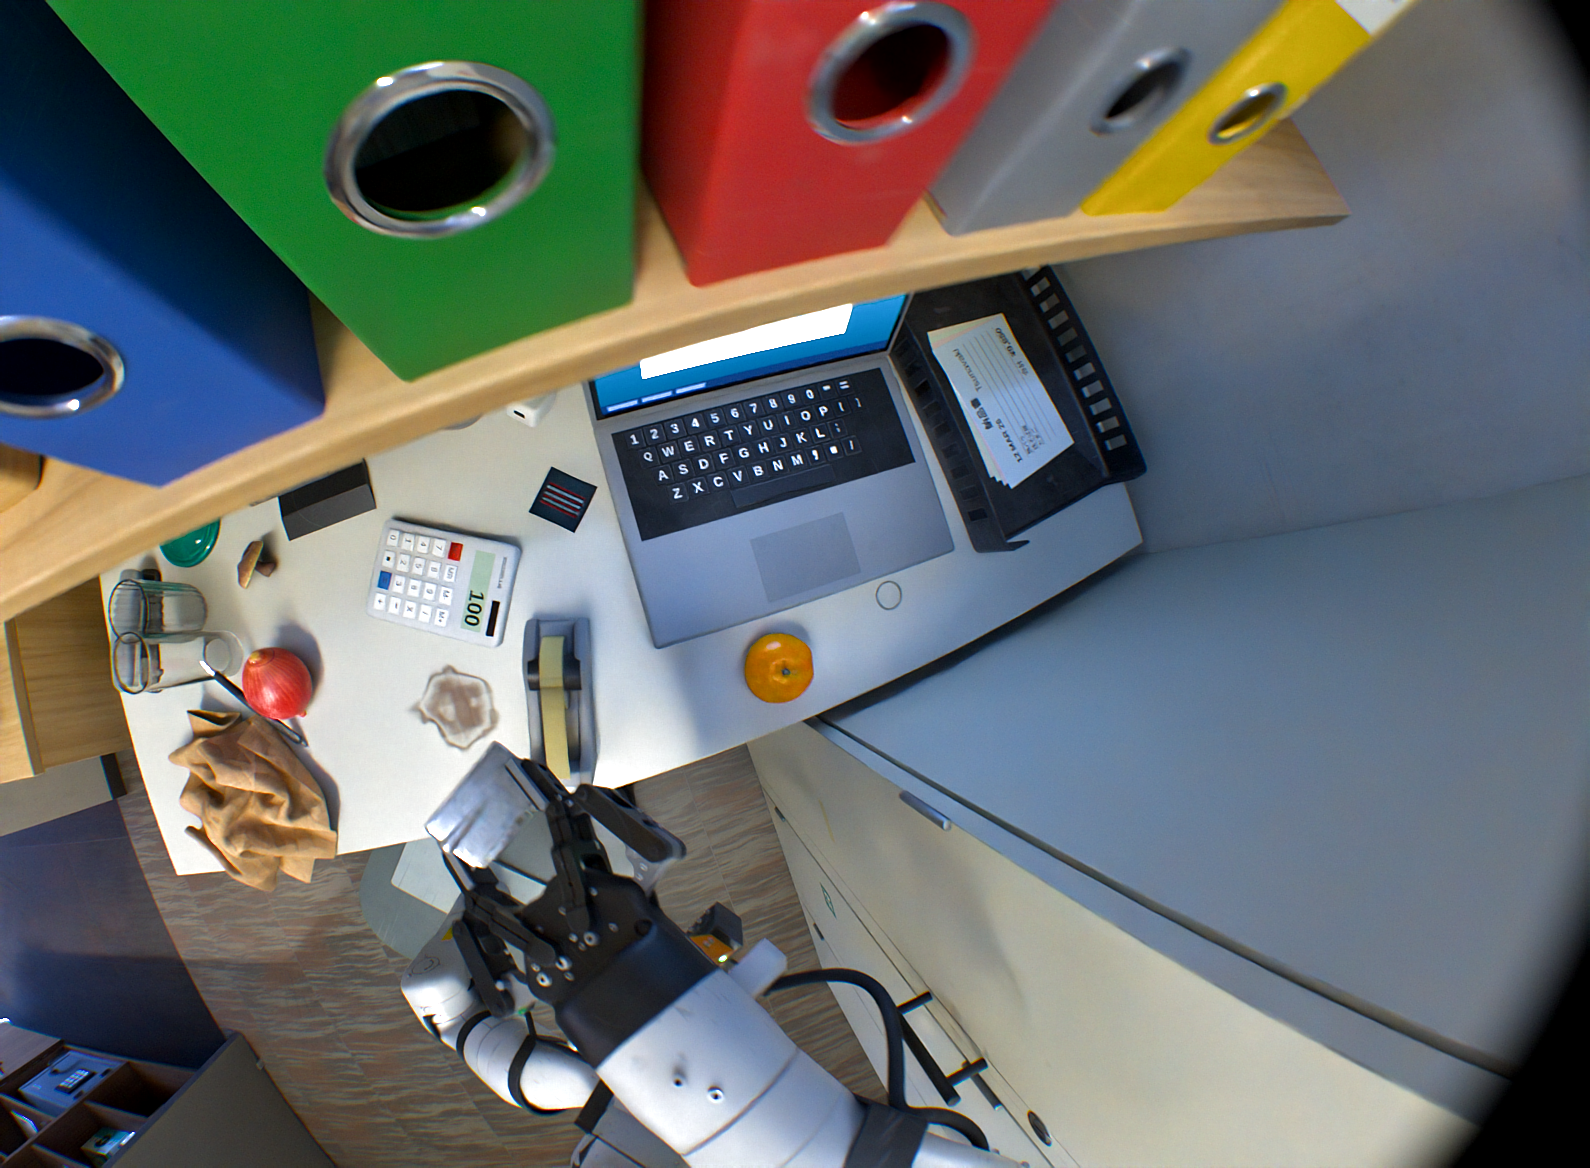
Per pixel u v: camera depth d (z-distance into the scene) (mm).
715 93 75
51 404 71
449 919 692
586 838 258
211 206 85
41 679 412
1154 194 131
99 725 478
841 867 573
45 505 119
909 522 525
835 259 134
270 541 524
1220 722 197
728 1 58
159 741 481
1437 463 167
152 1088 825
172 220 70
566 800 260
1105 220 143
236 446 119
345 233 73
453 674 508
